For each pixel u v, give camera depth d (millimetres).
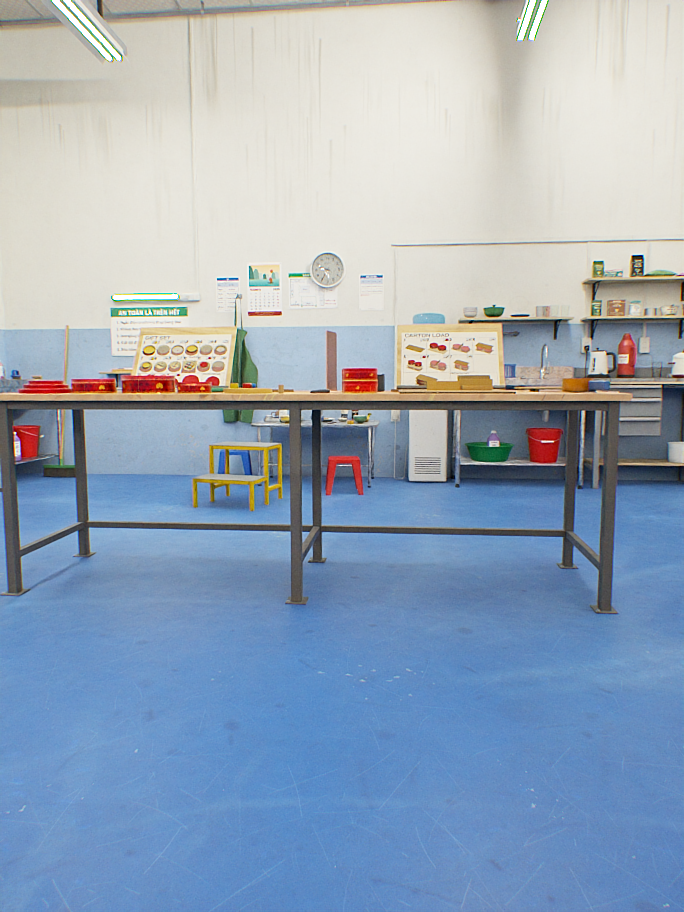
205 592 2780
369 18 5601
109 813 1368
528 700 1842
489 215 5679
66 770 1519
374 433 5974
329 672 2021
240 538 3717
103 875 1197
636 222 5572
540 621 2439
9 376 6247
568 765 1533
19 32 5895
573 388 2573
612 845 1271
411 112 5650
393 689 1910
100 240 6025
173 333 3200
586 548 2789
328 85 5691
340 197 5781
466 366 2993
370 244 5800
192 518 4252
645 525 4016
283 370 5992
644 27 5407
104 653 2165
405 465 5978
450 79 5592
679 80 5424
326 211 5806
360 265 5827
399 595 2735
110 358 6134
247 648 2202
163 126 5862
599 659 2109
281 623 2426
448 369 2994
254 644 2235
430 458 5617
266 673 2015
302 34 5667
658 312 5632
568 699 1848
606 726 1704
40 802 1404
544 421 5557
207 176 5872
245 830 1316
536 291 5709
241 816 1358
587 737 1652
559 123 5547
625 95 5475
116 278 6049
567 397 2433
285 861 1231
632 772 1505
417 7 5556
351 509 4529
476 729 1691
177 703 1831
